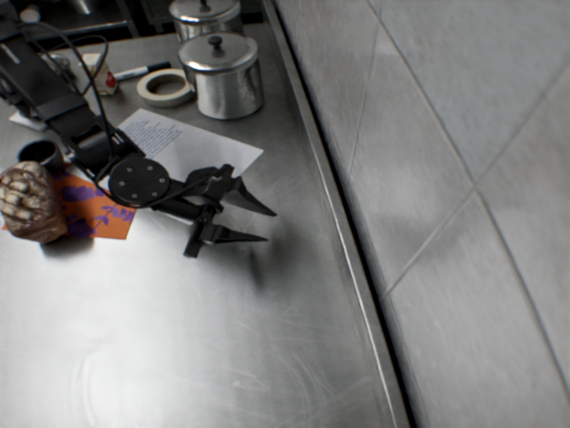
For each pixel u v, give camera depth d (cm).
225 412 57.9
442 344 35.9
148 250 71.6
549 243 19.0
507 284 23.5
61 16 216.5
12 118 87.7
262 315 65.2
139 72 93.2
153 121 86.6
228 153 81.4
